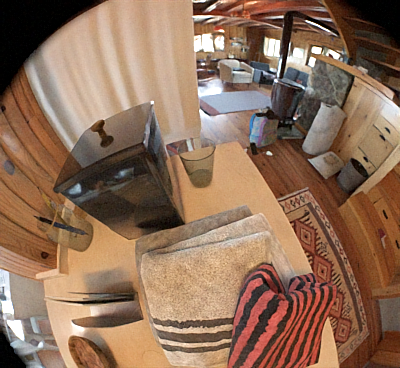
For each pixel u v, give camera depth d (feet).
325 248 3.581
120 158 0.301
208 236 0.599
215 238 0.589
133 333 0.513
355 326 2.242
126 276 0.666
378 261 2.527
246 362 0.310
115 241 0.757
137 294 0.619
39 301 1.057
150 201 0.509
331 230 3.834
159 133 0.544
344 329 2.302
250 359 0.307
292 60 8.511
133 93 1.228
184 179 0.963
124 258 0.713
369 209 3.364
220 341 0.416
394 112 1.372
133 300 0.592
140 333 0.519
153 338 0.515
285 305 0.321
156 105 1.535
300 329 0.384
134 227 0.639
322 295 0.415
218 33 8.311
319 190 4.557
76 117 1.008
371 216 3.239
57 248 0.601
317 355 0.396
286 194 4.445
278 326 0.306
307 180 4.750
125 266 0.692
